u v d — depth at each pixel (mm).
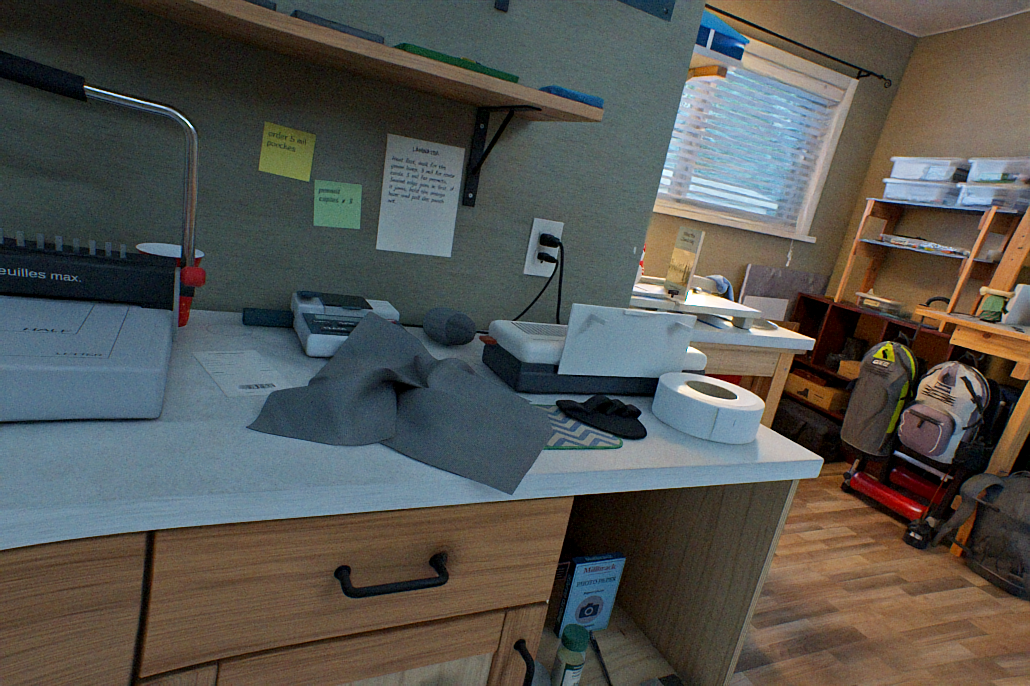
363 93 1008
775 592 2149
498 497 650
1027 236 2819
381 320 919
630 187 1293
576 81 1164
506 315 1261
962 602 2363
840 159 3763
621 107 1223
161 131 908
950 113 3516
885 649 1978
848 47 3501
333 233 1058
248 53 923
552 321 1316
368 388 720
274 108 960
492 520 664
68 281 720
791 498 931
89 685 531
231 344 865
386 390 747
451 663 715
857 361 3726
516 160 1161
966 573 2588
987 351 2611
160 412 609
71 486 490
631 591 1231
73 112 865
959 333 2702
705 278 2113
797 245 3843
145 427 597
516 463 673
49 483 491
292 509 550
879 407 2825
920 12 3386
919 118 3651
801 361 3873
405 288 1146
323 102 987
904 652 1988
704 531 1067
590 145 1220
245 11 708
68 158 877
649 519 1194
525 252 1233
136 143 900
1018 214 3019
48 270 710
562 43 1128
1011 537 2467
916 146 3651
